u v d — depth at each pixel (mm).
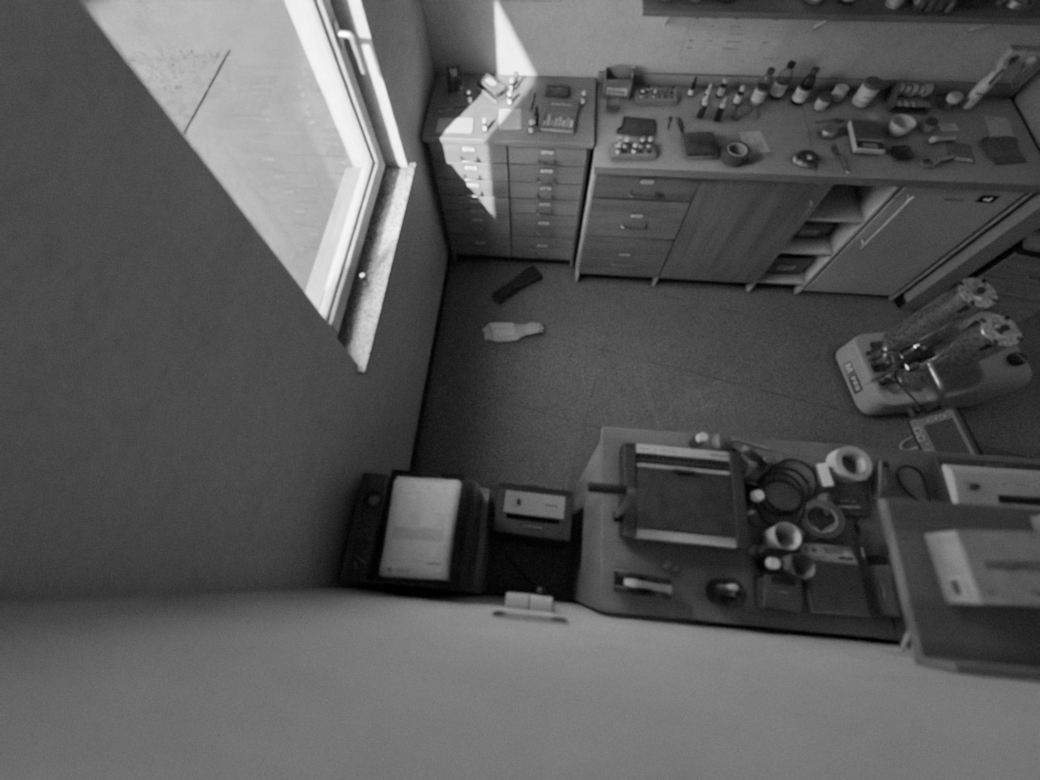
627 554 1387
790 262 2590
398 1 1713
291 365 1156
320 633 549
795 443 1514
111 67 638
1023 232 2108
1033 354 2568
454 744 237
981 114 2071
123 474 703
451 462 2397
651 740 273
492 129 2080
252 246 970
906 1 1760
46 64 557
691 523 1333
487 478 2358
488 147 2102
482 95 2178
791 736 308
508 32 2067
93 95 616
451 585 1311
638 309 2752
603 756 240
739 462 1401
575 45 2092
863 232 2262
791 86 2159
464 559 1496
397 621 741
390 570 1347
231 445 949
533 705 324
